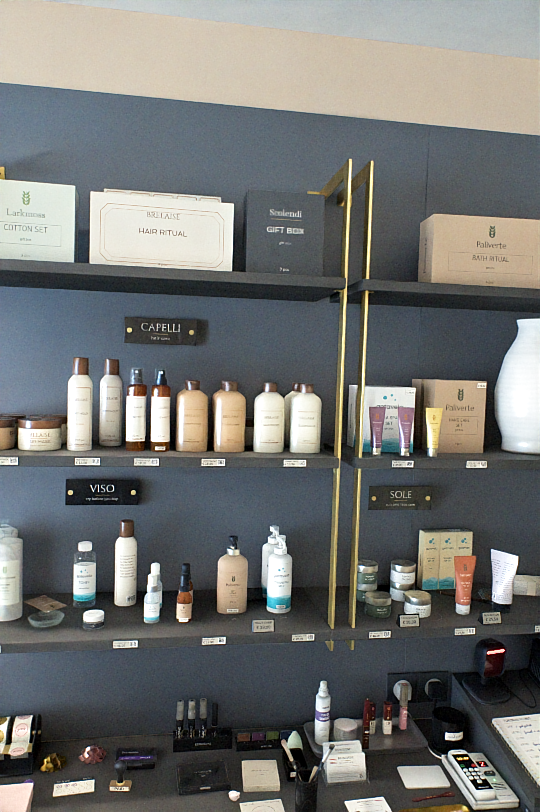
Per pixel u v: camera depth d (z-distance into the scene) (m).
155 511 1.574
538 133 1.692
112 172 1.507
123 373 1.541
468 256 1.468
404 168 1.620
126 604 1.475
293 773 1.440
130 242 1.342
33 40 1.479
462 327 1.672
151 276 1.264
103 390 1.421
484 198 1.659
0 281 1.393
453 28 1.540
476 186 1.653
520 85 1.676
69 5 1.487
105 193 1.325
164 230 1.355
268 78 1.570
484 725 1.542
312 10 1.482
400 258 1.633
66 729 1.574
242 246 1.567
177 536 1.587
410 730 1.659
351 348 1.628
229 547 1.463
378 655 1.694
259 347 1.590
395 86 1.623
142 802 1.360
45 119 1.476
